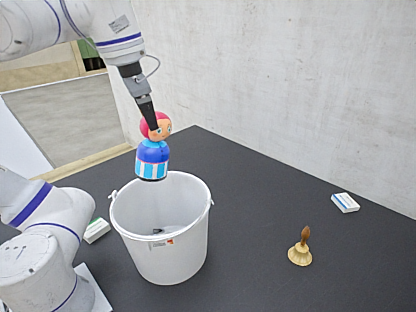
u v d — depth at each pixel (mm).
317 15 1068
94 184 1318
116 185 1305
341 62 1074
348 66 1061
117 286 840
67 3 465
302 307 766
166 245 702
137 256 762
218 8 1423
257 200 1177
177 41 1797
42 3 422
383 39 938
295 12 1128
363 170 1195
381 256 907
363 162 1179
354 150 1187
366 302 773
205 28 1555
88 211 847
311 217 1077
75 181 1345
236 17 1362
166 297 804
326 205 1136
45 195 752
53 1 459
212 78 1689
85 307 742
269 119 1480
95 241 1002
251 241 980
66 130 3879
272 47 1279
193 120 2050
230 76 1565
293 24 1156
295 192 1217
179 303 787
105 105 4777
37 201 731
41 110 4650
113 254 948
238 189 1249
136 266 854
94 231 1004
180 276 822
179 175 922
